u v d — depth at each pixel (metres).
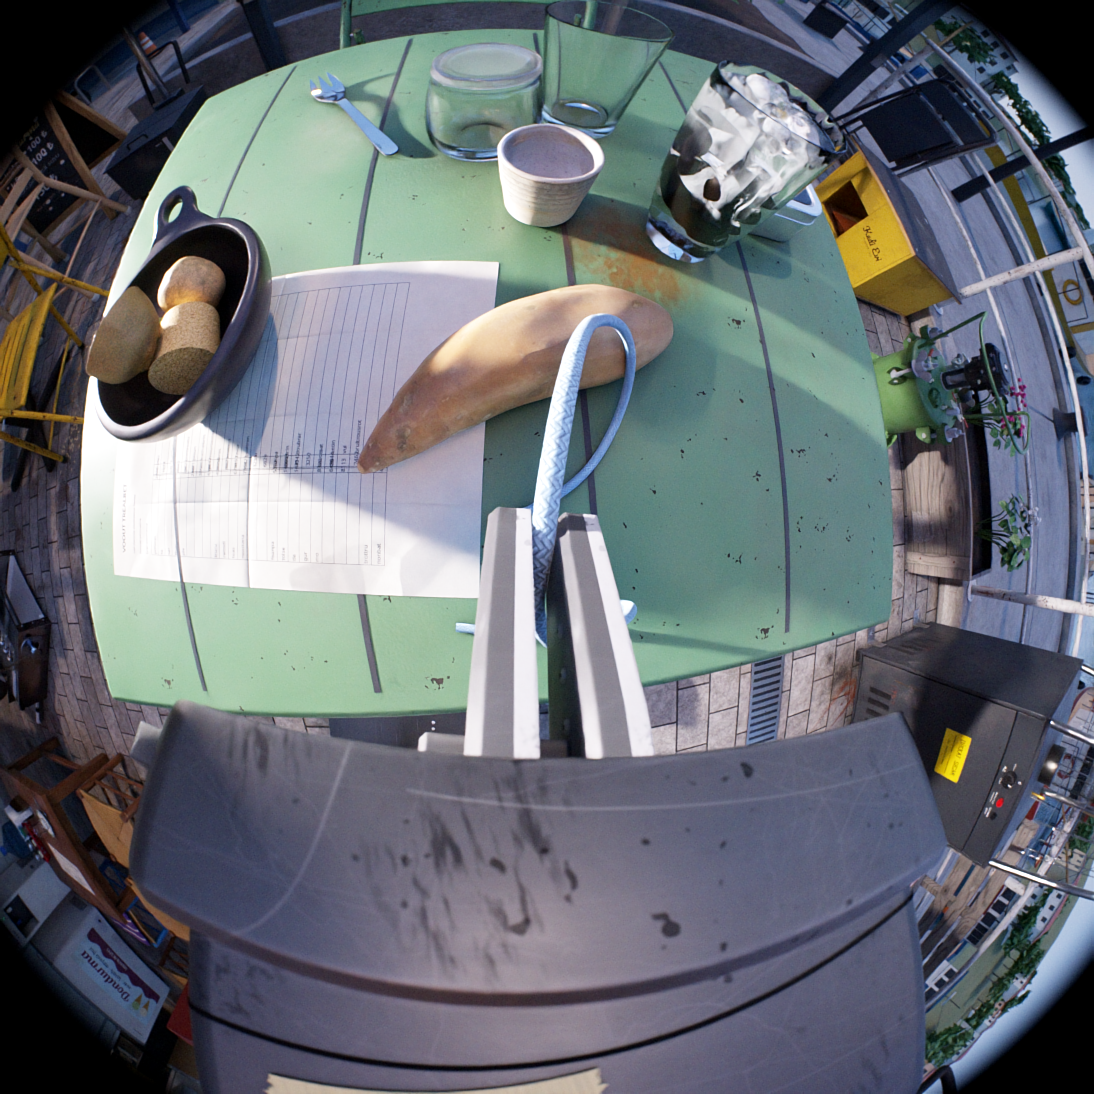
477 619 0.065
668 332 0.215
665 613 0.257
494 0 0.233
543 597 0.098
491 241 0.225
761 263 0.256
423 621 0.235
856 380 0.275
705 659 0.264
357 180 0.204
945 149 0.512
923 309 1.062
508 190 0.192
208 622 0.211
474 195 0.220
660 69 0.230
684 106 0.237
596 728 0.050
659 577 0.255
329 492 0.221
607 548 0.249
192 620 0.208
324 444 0.219
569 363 0.093
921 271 0.770
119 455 0.188
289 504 0.217
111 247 0.630
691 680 1.068
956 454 0.918
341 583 0.225
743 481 0.261
